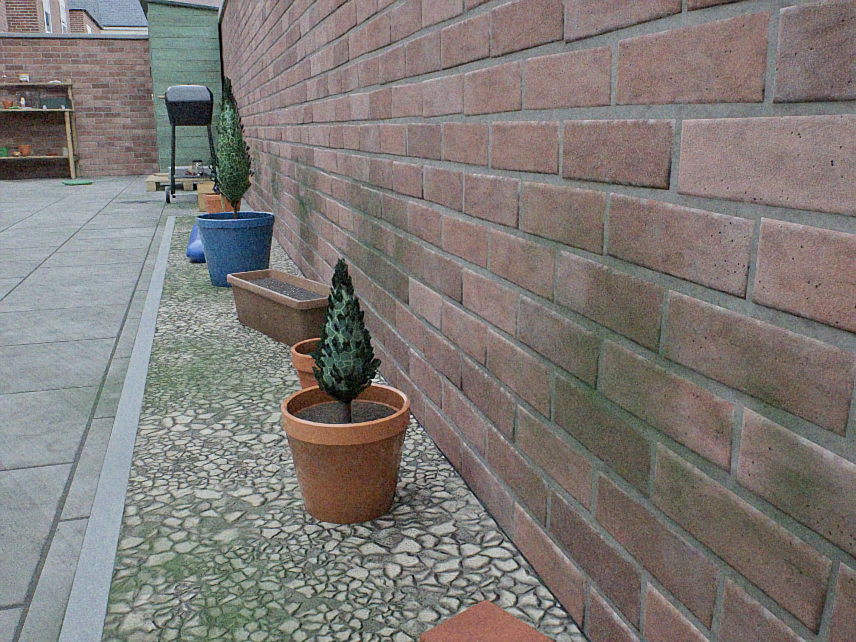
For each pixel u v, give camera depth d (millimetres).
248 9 4901
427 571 1053
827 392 527
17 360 2031
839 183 503
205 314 2521
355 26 1895
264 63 4134
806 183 531
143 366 1966
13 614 957
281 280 2432
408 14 1436
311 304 2025
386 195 1710
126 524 1180
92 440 1504
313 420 1216
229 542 1129
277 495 1274
